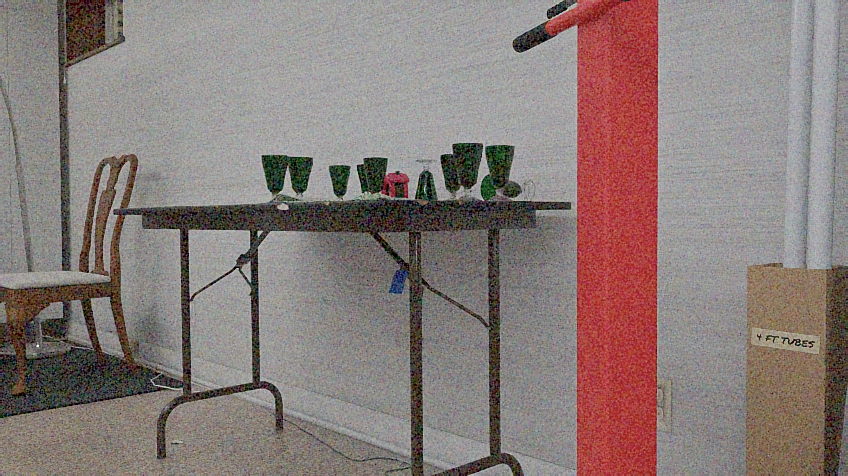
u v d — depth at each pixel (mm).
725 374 1500
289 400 2661
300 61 2585
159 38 3420
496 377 1632
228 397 2912
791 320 1249
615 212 782
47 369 3437
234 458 2174
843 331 1281
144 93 3557
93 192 3547
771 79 1421
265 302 2790
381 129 2273
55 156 4294
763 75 1432
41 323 4245
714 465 1521
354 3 2356
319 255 2527
